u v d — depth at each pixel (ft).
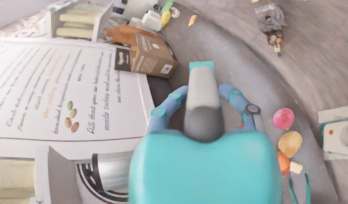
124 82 2.111
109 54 2.351
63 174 0.540
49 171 0.346
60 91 1.232
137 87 2.222
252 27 3.554
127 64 2.353
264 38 3.232
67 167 0.673
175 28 2.734
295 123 0.832
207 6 5.424
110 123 1.498
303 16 1.736
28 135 0.616
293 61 2.475
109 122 1.497
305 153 0.679
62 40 1.645
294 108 0.852
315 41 1.651
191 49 2.219
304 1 1.472
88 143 1.155
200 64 0.219
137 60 2.105
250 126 0.232
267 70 1.108
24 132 0.584
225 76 1.606
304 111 2.238
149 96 2.181
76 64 1.665
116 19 3.990
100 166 0.757
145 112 1.913
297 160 0.740
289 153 0.729
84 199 0.737
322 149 1.403
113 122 1.534
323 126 1.394
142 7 3.900
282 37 2.092
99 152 1.140
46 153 0.378
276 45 2.193
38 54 1.128
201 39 1.992
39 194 0.215
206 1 5.451
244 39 3.926
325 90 1.608
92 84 1.671
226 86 0.380
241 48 1.373
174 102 0.369
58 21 1.453
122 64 2.267
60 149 0.845
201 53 1.997
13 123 0.491
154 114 0.322
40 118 0.841
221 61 1.657
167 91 2.600
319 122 1.645
